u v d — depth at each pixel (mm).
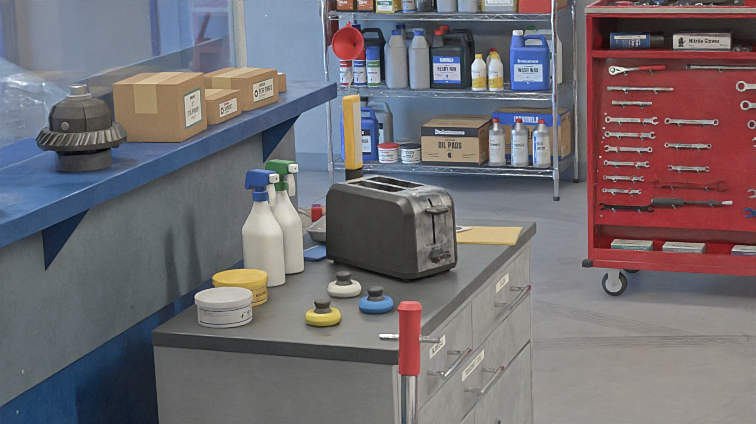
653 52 6043
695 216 6151
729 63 6064
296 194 4133
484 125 8203
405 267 3307
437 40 8134
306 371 2984
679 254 6180
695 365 5527
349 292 3234
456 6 8052
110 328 3258
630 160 6218
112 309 3262
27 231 2731
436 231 3338
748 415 5047
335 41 8196
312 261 3526
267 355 3004
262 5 8828
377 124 8398
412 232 3294
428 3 8074
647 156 6195
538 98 8421
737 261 6110
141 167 3098
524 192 8227
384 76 8520
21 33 9510
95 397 3254
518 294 3593
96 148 3020
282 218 3406
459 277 3357
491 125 8124
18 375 2947
